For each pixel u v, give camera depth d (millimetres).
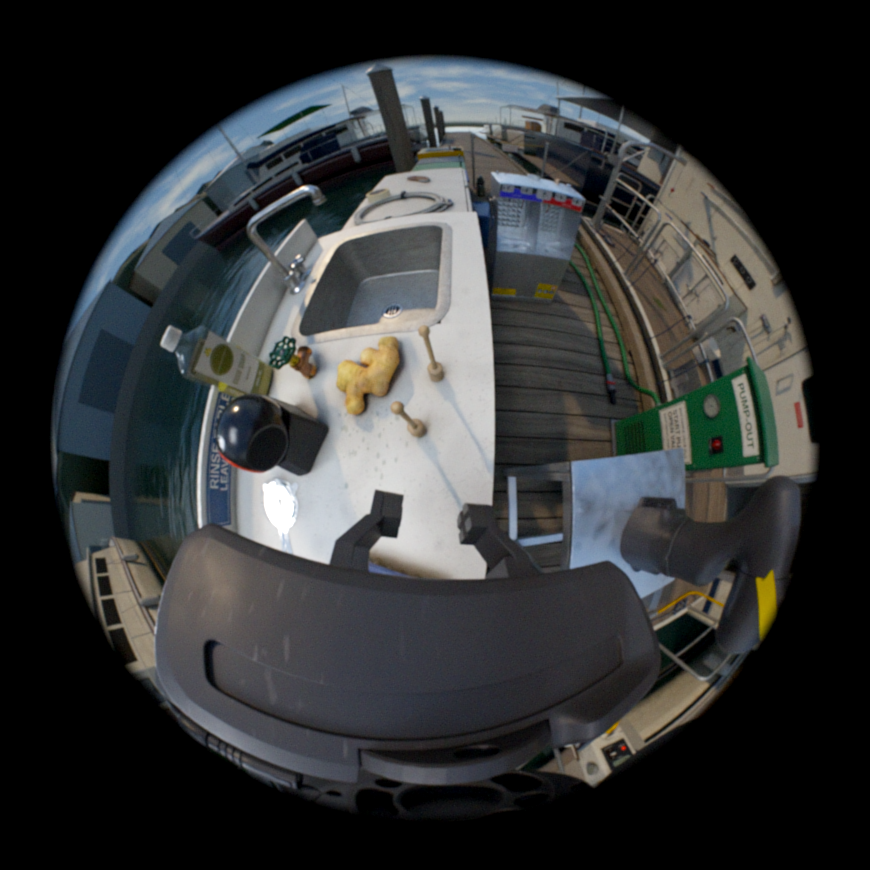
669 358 1051
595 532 343
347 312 513
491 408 282
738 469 596
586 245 1203
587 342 1161
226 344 219
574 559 341
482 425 280
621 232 1320
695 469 427
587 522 350
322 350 332
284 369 339
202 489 234
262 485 309
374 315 511
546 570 995
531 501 1070
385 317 504
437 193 524
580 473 367
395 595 54
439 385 295
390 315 504
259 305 321
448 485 274
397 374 306
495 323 1249
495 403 1173
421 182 572
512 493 960
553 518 1041
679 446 526
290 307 370
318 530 285
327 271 392
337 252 404
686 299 891
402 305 505
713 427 337
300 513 292
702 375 966
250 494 310
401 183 592
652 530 258
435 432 286
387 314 506
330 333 334
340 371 280
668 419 595
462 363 297
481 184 1458
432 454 282
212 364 199
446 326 309
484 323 303
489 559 97
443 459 280
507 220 792
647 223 976
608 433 1063
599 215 1177
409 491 279
